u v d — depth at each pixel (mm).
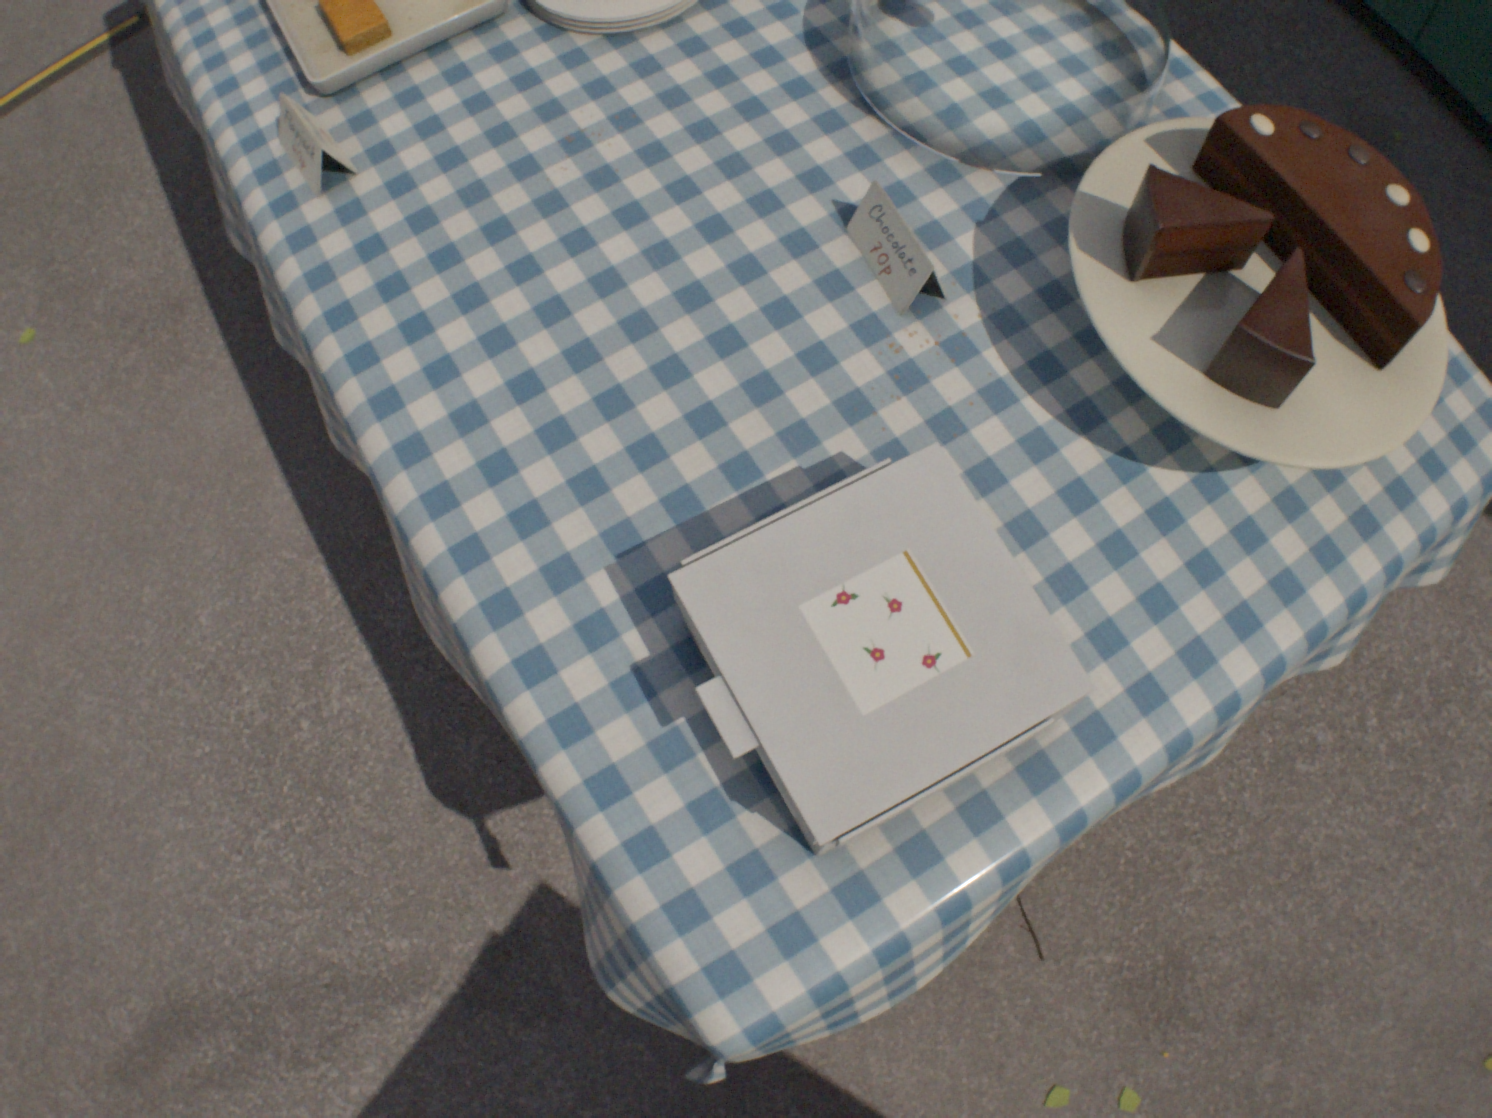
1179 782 1401
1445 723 1416
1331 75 1864
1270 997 1293
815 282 804
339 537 1535
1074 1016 1297
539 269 812
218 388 1626
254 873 1367
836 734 599
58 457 1590
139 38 1937
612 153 851
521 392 775
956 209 828
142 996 1301
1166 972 1312
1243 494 743
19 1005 1286
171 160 1803
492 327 794
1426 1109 1218
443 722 1442
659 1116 1262
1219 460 753
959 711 602
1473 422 765
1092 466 751
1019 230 822
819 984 637
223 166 876
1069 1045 1284
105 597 1505
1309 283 693
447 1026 1301
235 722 1440
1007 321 792
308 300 807
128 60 1914
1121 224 716
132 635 1485
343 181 848
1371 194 656
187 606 1500
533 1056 1289
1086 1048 1282
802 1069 1282
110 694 1453
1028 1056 1281
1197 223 643
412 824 1394
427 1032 1298
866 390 772
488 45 900
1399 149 1799
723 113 864
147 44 1928
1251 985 1300
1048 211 828
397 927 1346
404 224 830
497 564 730
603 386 776
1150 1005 1298
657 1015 740
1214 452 755
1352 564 724
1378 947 1308
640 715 694
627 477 751
